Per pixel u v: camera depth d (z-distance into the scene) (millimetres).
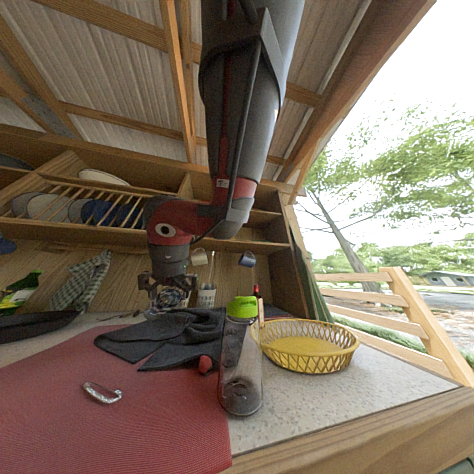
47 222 466
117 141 1312
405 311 1248
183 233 215
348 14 801
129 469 100
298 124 1268
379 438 126
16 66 831
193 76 980
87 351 255
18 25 793
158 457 107
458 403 161
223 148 128
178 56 691
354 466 112
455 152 6750
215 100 111
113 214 627
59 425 129
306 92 1056
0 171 513
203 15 96
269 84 106
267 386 181
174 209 190
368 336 1477
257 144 128
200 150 1417
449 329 2207
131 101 1079
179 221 191
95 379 187
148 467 102
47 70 937
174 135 1265
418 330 1144
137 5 752
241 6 77
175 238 227
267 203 1027
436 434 138
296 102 1125
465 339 1837
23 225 426
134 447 114
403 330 1228
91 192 582
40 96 943
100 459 106
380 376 204
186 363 225
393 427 134
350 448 117
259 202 1030
